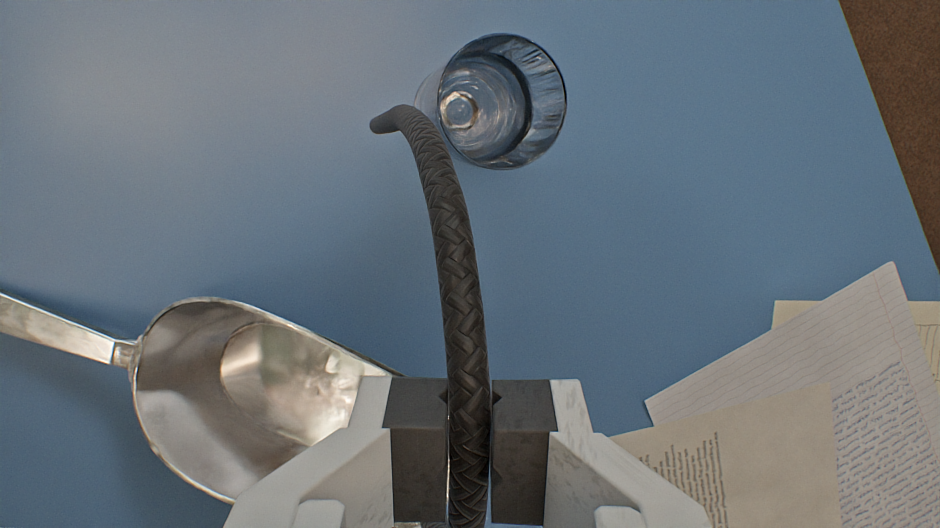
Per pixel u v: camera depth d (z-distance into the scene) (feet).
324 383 1.361
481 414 0.367
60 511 1.454
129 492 1.471
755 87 1.549
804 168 1.602
